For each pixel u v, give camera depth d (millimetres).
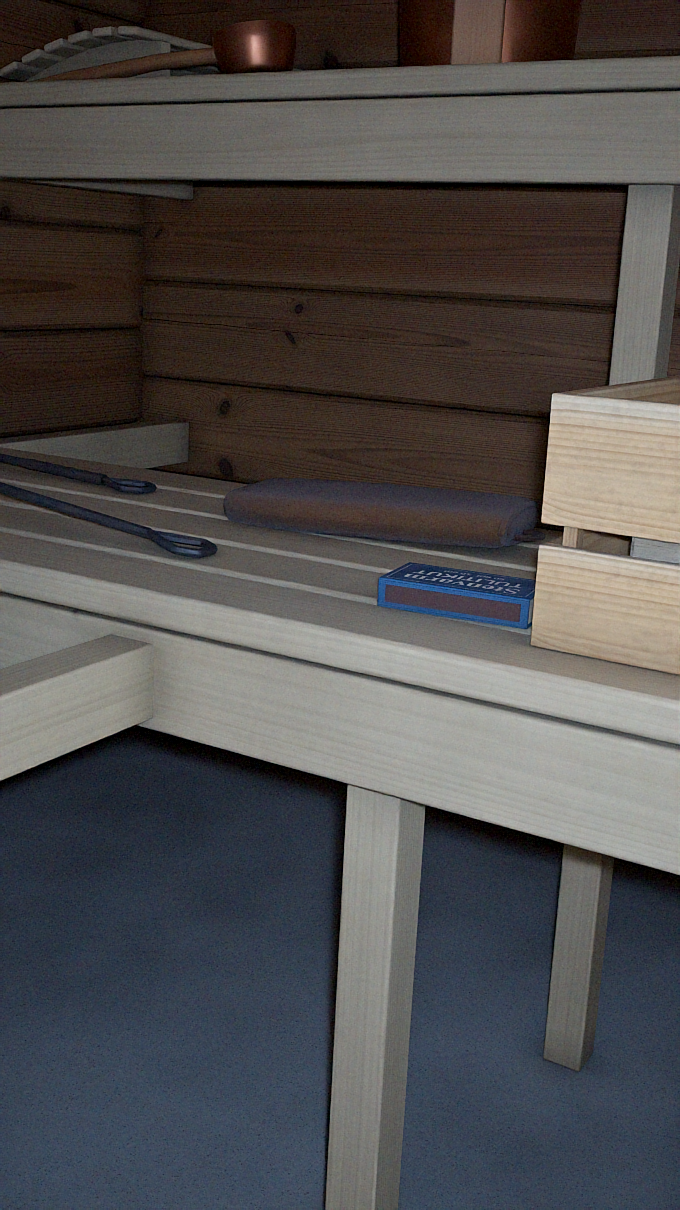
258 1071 1428
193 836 2003
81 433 2042
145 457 2176
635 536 823
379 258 2017
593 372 1873
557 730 820
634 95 1189
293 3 2010
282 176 1397
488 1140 1332
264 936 1715
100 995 1560
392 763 890
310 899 1821
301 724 924
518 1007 1577
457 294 1965
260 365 2169
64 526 1193
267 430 2186
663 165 1188
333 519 1192
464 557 1150
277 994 1580
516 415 1962
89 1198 1223
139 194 2081
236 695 950
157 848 1956
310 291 2100
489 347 1950
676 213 1236
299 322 2113
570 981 1436
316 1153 1300
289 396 2152
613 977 1655
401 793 891
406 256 1992
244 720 950
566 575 852
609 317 1846
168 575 1027
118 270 2204
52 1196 1223
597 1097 1411
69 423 2164
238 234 2142
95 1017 1514
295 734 928
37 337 2068
